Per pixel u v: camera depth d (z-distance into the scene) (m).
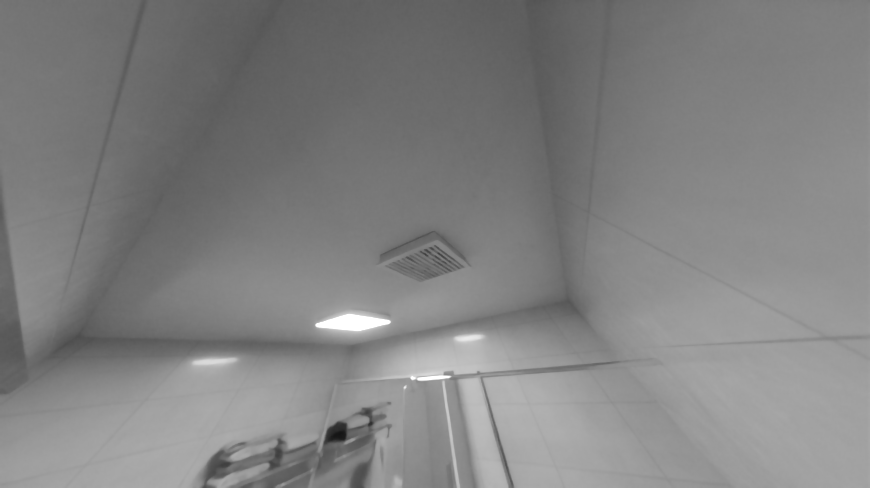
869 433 0.146
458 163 0.302
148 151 0.200
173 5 0.114
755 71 0.090
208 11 0.129
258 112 0.221
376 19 0.171
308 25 0.171
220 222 0.361
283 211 0.353
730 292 0.173
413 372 1.399
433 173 0.313
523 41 0.192
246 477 0.918
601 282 0.450
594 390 0.867
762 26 0.081
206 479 0.928
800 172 0.097
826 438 0.182
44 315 0.391
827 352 0.136
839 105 0.078
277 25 0.169
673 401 0.550
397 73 0.204
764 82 0.090
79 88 0.118
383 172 0.303
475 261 0.602
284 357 1.451
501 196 0.372
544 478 0.778
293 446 1.090
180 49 0.137
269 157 0.266
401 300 0.869
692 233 0.170
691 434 0.606
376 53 0.189
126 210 0.266
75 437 0.762
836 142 0.083
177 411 0.971
